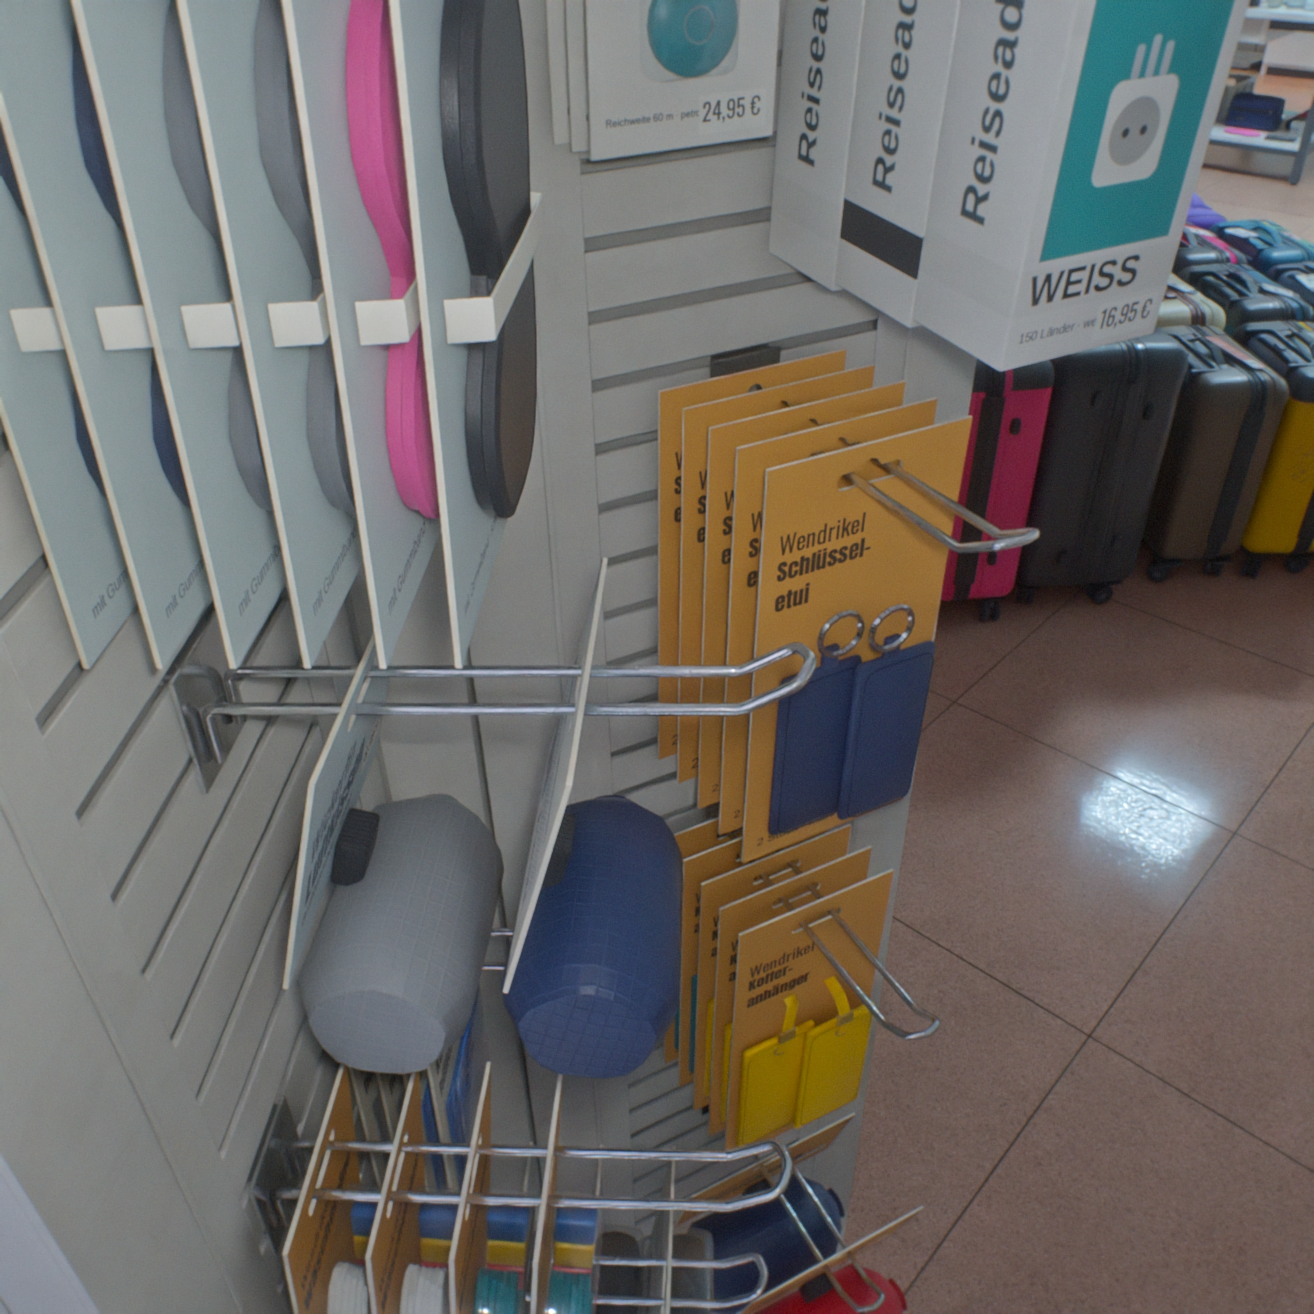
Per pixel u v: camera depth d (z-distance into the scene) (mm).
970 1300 1519
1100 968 1946
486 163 257
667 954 407
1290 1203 1616
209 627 385
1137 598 2841
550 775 412
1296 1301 1511
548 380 528
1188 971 1937
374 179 254
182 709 367
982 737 2431
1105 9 359
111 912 330
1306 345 2751
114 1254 334
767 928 658
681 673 383
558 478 558
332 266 245
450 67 244
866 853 704
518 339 314
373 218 268
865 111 455
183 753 373
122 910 336
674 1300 595
